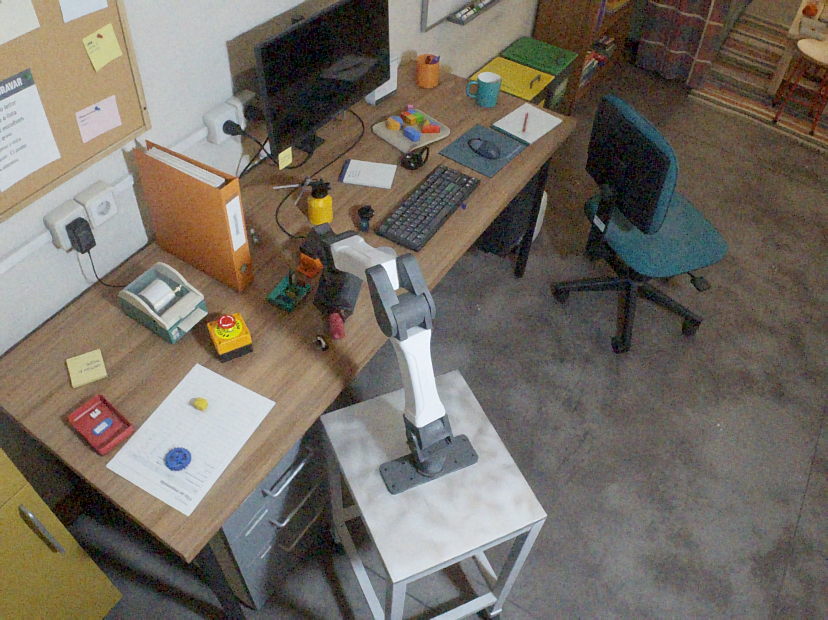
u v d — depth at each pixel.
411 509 1.322
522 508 1.339
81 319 1.532
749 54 4.447
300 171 1.963
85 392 1.398
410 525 1.299
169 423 1.364
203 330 1.538
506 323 2.603
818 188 3.406
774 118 3.798
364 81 1.960
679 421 2.343
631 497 2.130
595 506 2.102
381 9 1.885
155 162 1.464
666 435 2.300
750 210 3.217
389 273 1.198
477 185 1.961
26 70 1.212
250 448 1.342
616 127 2.073
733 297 2.790
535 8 3.394
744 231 3.100
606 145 2.156
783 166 3.517
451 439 1.333
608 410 2.358
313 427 1.563
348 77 1.884
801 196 3.340
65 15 1.228
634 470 2.199
